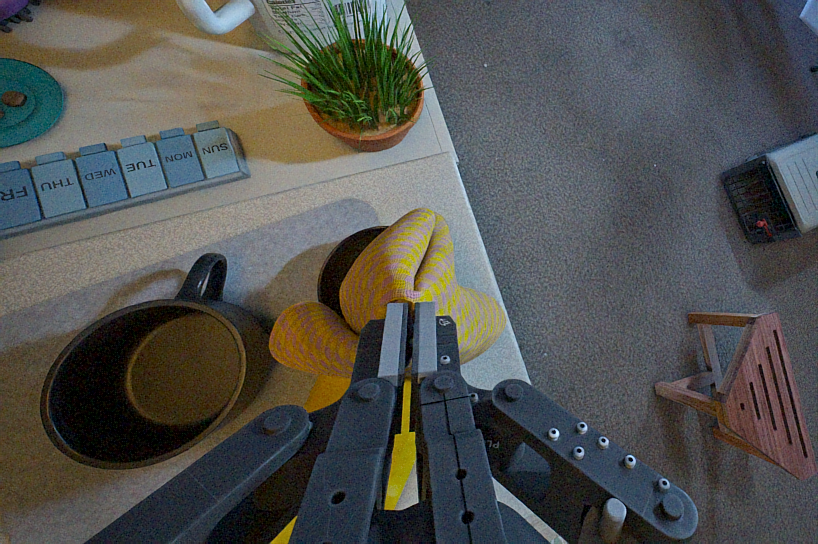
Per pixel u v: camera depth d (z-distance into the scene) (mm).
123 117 437
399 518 87
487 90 1460
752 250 1712
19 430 297
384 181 418
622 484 100
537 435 108
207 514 81
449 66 1431
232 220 368
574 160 1518
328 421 108
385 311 159
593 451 107
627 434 1370
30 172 403
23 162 403
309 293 374
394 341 132
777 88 1971
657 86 1725
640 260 1524
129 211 422
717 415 1129
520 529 89
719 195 1714
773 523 1483
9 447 293
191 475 86
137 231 344
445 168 441
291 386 355
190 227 356
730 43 1927
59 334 314
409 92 473
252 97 482
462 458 94
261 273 365
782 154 1491
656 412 1421
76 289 324
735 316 1297
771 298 1693
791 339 1683
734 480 1466
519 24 1562
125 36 452
